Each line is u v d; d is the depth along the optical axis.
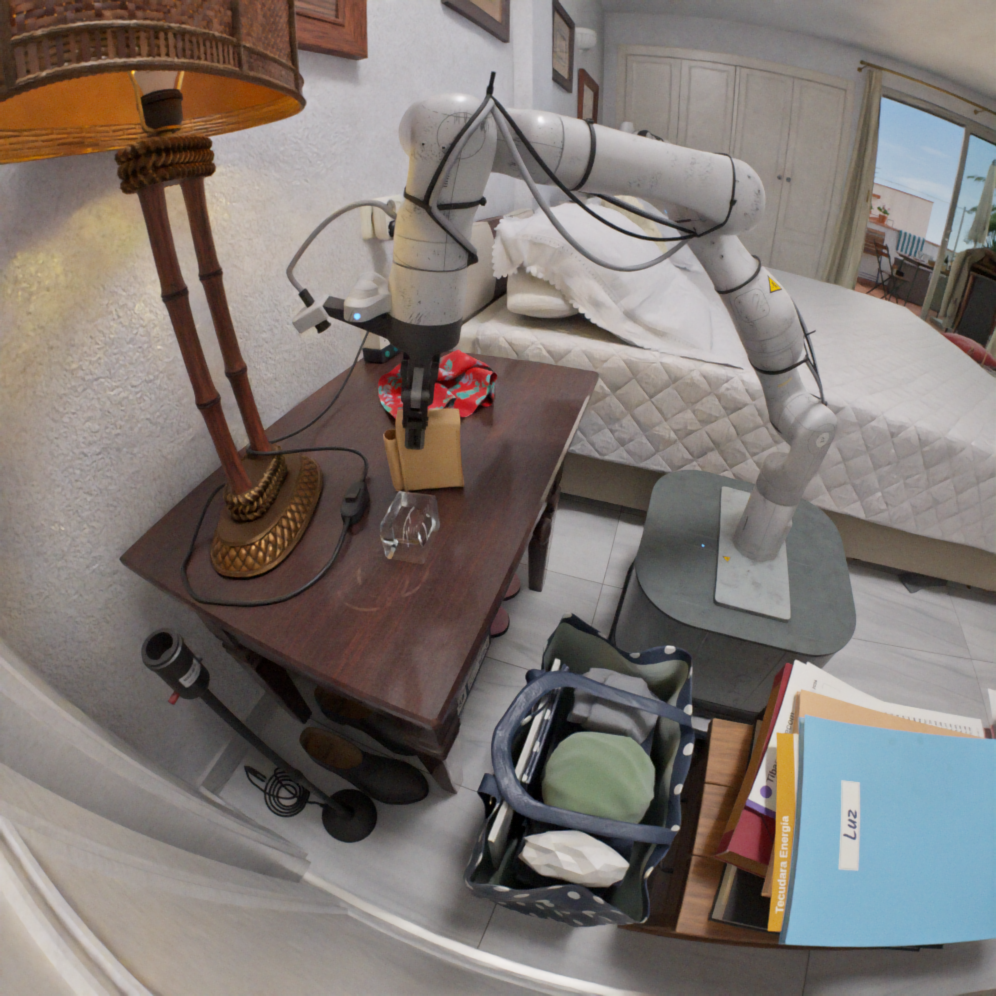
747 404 0.949
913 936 0.180
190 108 0.357
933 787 0.288
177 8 0.136
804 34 1.787
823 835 0.287
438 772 0.650
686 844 0.465
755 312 0.499
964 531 0.856
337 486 0.577
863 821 0.286
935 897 0.200
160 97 0.228
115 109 0.267
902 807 0.284
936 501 0.856
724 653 0.722
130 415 0.485
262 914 0.262
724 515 0.903
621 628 0.911
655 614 0.763
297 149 0.606
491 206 1.401
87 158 0.309
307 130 0.607
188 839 0.360
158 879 0.181
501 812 0.400
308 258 0.728
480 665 0.977
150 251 0.442
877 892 0.227
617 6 2.112
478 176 0.311
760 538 0.768
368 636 0.403
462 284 0.393
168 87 0.232
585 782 0.399
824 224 2.636
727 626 0.701
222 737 0.734
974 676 0.784
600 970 0.484
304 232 0.696
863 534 1.028
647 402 1.051
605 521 1.347
